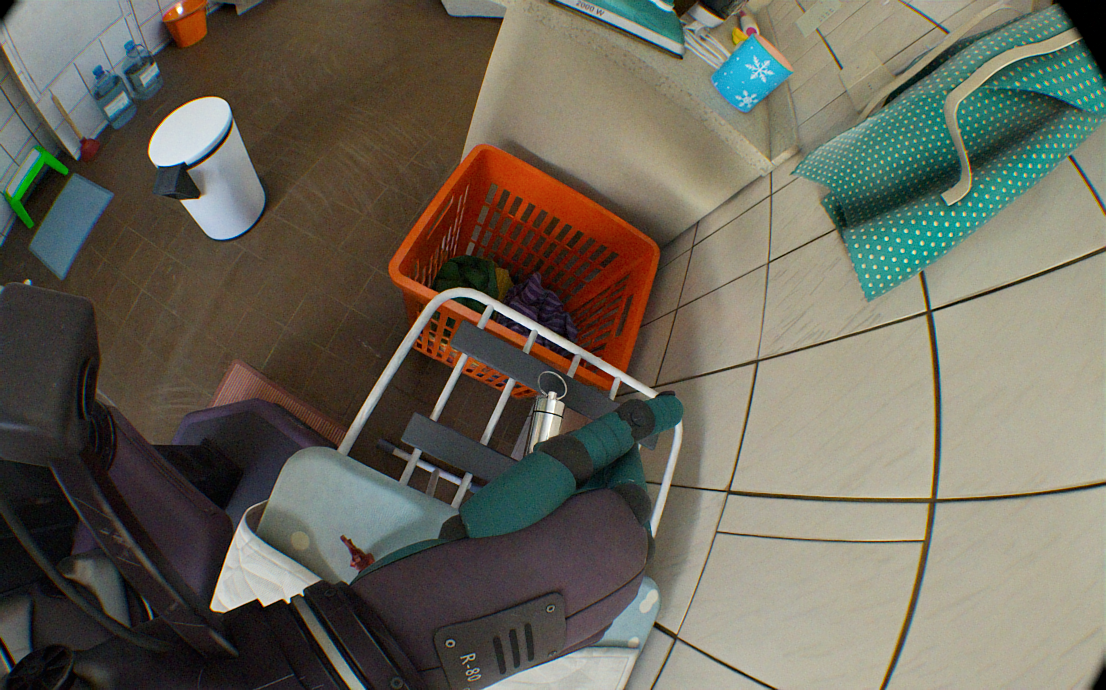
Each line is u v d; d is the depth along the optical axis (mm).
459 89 1351
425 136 1250
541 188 679
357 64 1208
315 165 1083
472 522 105
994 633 60
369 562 207
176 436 611
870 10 288
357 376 1030
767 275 427
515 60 500
